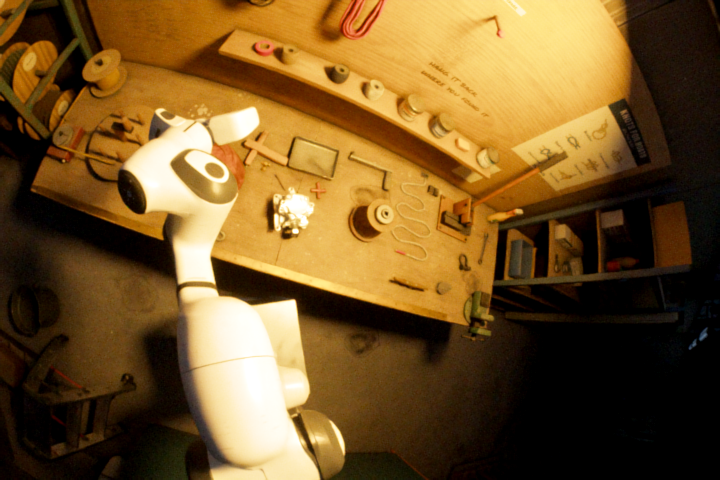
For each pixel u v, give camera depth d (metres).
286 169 1.059
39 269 1.155
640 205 0.887
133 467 0.842
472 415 2.454
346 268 1.112
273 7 0.598
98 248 1.396
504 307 2.593
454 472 2.240
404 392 2.164
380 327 2.140
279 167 1.049
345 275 1.107
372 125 1.113
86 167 0.733
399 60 0.739
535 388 2.967
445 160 1.216
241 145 0.997
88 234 1.368
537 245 1.784
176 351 1.552
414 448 2.147
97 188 0.754
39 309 0.949
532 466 2.804
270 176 1.032
